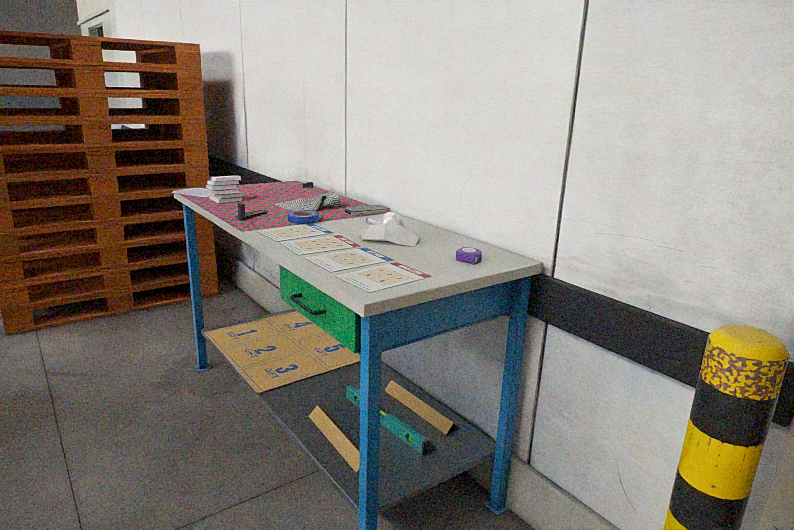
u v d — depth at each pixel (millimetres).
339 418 1989
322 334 2640
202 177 3424
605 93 1389
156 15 4551
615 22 1337
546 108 1542
